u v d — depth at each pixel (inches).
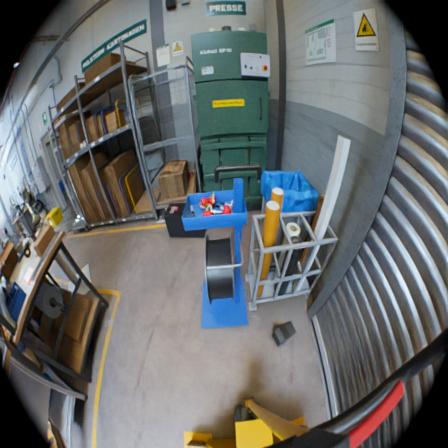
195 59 42.02
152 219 85.39
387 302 13.33
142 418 23.52
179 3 38.08
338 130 27.87
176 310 49.01
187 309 49.25
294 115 49.87
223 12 44.22
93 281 56.05
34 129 48.22
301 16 22.32
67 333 29.13
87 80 36.13
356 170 24.33
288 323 42.00
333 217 35.62
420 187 6.82
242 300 49.93
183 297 52.42
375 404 2.02
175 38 52.26
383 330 12.87
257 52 40.48
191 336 42.85
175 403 28.49
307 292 46.30
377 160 17.35
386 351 10.68
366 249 20.20
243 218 26.43
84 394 21.91
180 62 61.65
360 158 22.30
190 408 27.83
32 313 25.06
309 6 16.53
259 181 71.45
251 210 83.52
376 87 11.78
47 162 73.75
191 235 72.01
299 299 47.66
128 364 34.57
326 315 33.25
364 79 13.92
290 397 27.29
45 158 69.96
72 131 47.27
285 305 47.12
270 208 30.05
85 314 36.41
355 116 20.55
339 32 13.48
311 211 40.35
